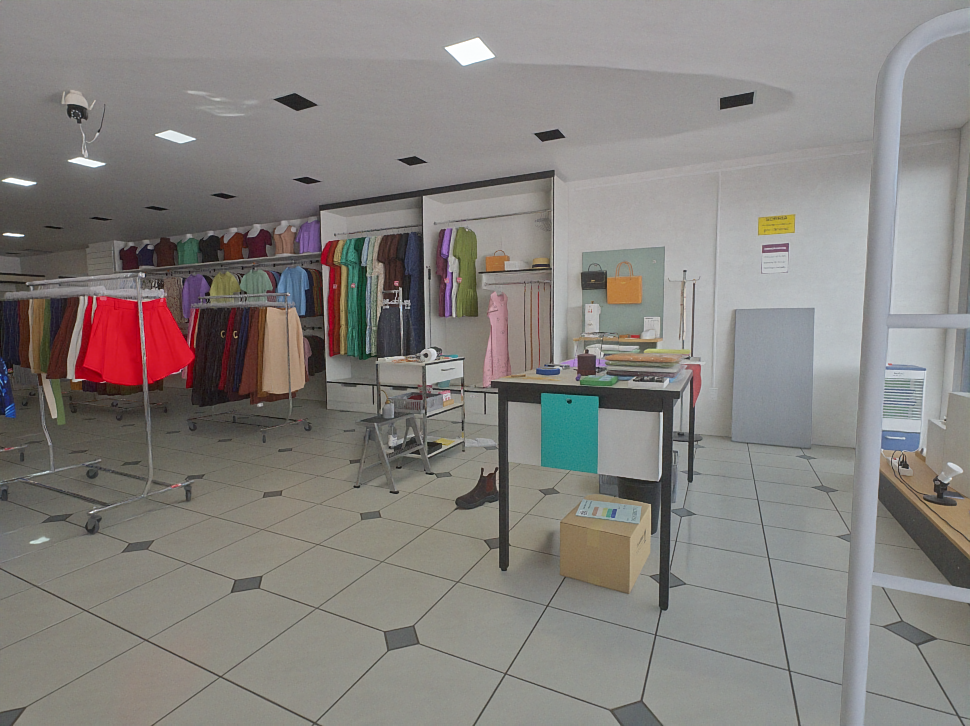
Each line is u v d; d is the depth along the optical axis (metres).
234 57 2.604
